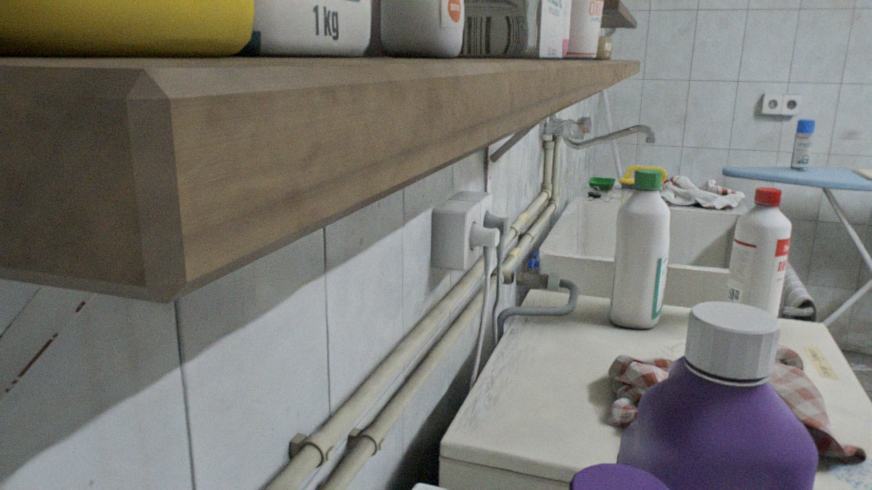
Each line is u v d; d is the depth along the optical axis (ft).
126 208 0.197
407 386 2.669
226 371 1.602
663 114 10.229
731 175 8.799
